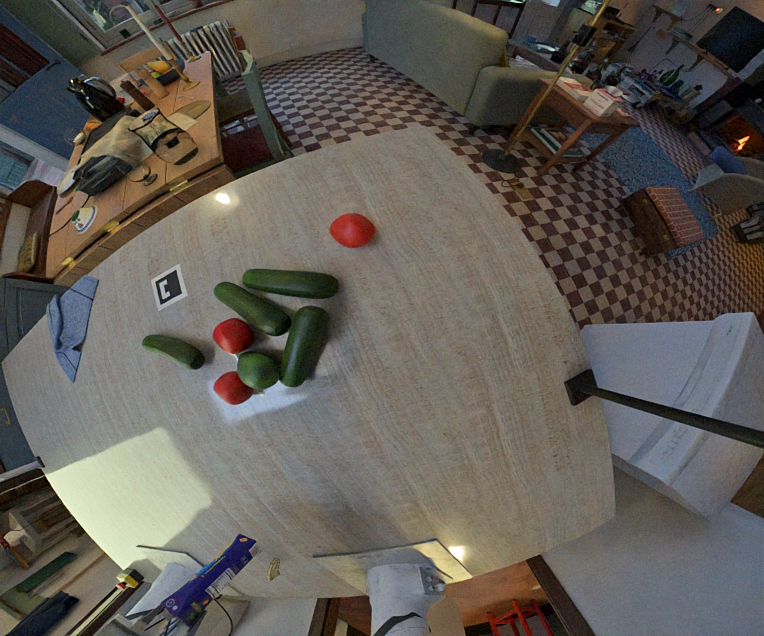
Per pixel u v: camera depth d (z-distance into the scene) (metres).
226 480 0.338
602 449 0.334
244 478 0.339
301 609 0.452
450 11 0.457
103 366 0.358
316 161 0.386
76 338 0.350
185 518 0.325
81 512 0.312
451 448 0.343
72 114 0.730
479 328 0.358
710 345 0.363
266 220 0.376
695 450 0.248
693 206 1.202
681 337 0.492
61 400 0.351
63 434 0.342
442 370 0.354
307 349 0.317
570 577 0.377
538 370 0.351
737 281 1.145
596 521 0.312
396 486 0.337
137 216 0.465
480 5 0.888
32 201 0.769
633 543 0.392
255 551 0.203
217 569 0.140
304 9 0.804
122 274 0.374
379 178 0.380
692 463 0.243
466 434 0.344
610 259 1.170
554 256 1.173
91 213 0.424
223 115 0.797
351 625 0.883
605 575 0.320
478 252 0.367
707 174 0.995
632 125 0.611
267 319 0.306
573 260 1.170
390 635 0.126
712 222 1.191
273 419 0.349
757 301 1.121
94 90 0.308
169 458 0.341
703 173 1.048
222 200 0.382
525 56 1.050
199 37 0.739
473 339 0.357
